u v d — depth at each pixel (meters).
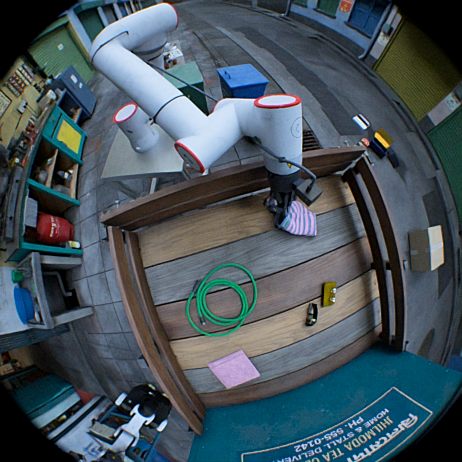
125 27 0.109
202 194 0.435
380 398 0.190
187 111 0.237
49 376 0.789
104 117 1.566
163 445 0.861
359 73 1.812
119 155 0.678
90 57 0.125
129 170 0.663
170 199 0.399
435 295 1.167
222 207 0.535
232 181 0.414
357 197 0.483
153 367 0.307
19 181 0.549
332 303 0.484
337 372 0.420
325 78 1.674
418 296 1.188
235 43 1.854
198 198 0.459
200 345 0.469
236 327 0.473
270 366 0.455
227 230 0.525
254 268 0.507
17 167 0.487
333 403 0.281
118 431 0.439
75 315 0.947
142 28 0.137
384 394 0.193
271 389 0.437
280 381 0.443
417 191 1.396
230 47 1.814
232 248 0.516
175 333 0.475
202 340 0.472
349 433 0.132
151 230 0.525
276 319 0.483
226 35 1.947
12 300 0.459
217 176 0.375
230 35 1.945
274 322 0.481
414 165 1.463
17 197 0.534
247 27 2.094
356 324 0.471
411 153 1.498
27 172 0.590
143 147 0.650
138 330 0.327
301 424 0.247
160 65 0.325
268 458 0.142
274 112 0.209
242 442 0.225
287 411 0.326
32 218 0.649
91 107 1.510
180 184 0.373
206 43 1.869
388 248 0.387
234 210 0.534
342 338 0.465
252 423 0.307
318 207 0.536
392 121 1.589
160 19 0.138
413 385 0.137
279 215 0.495
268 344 0.469
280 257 0.512
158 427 0.818
